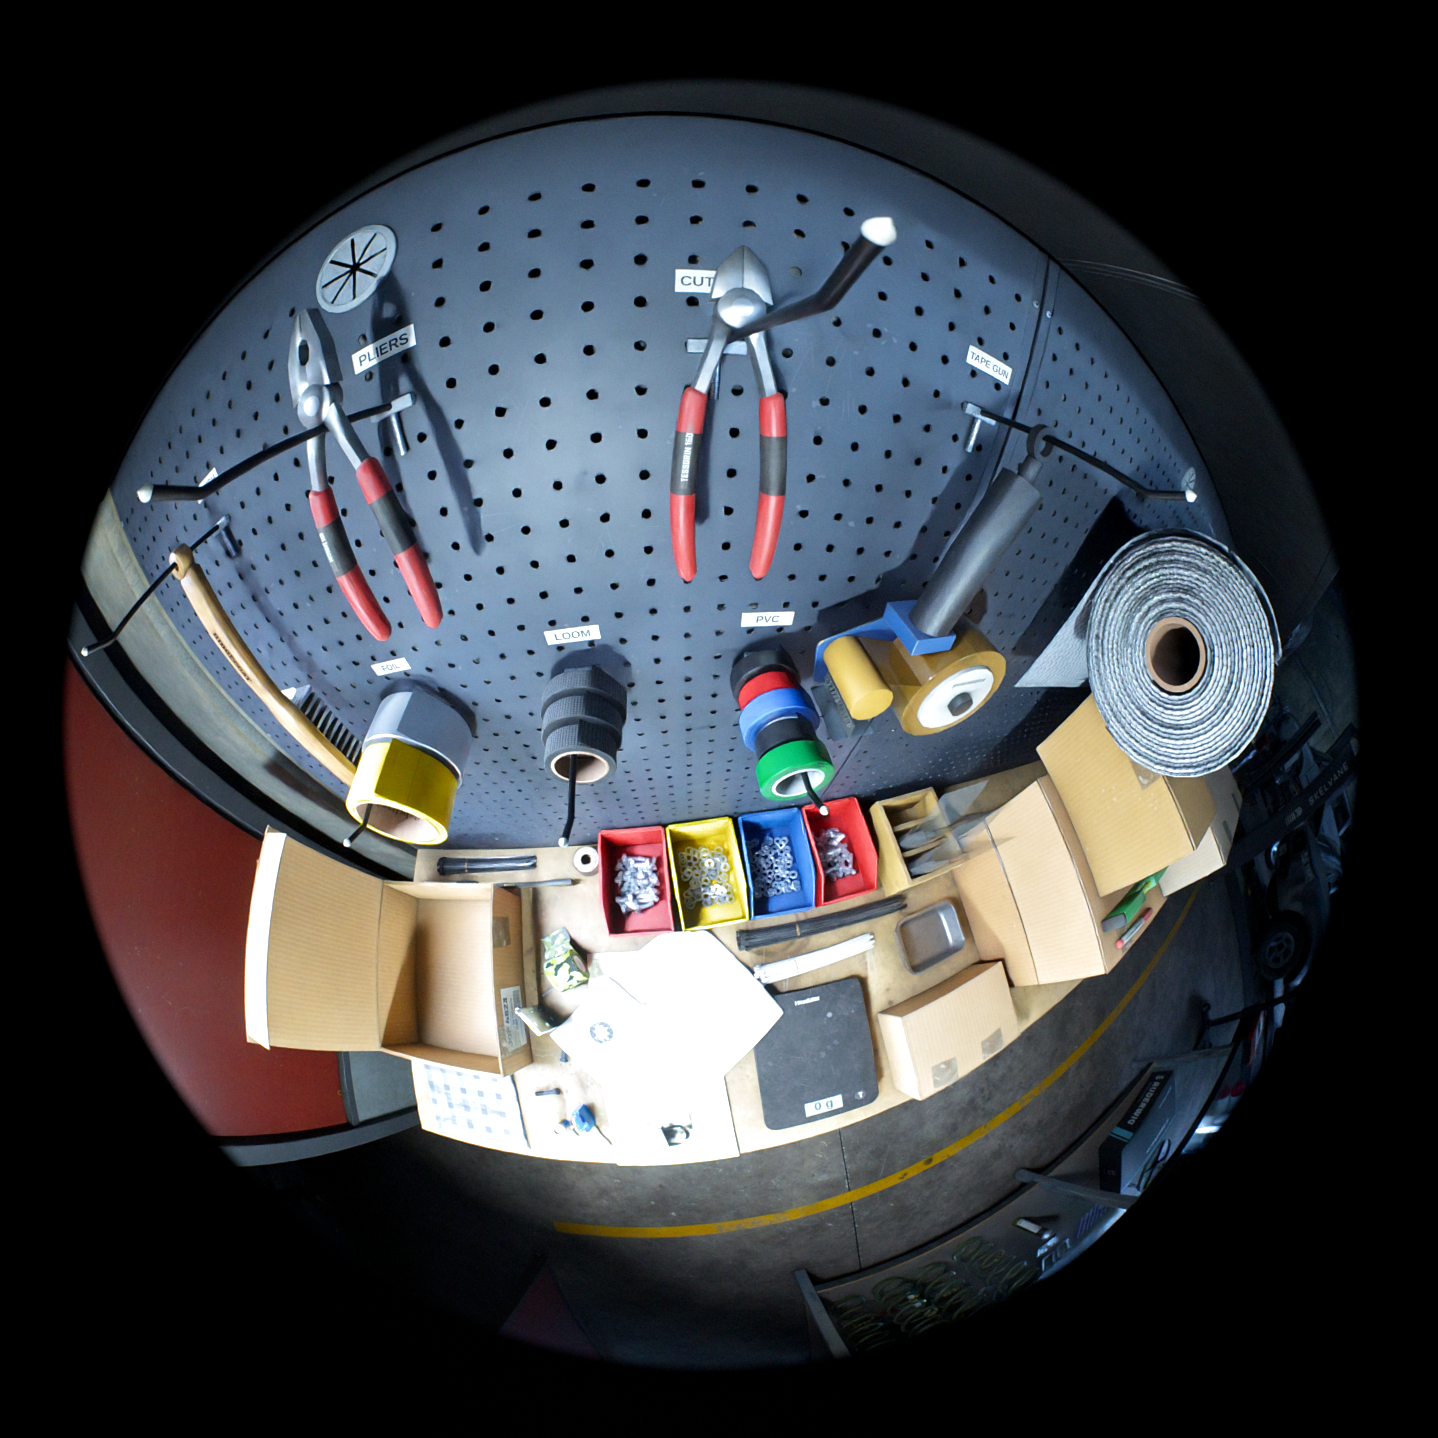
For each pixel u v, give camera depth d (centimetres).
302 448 8.1
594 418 14.1
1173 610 12.4
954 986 40.7
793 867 60.7
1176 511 15.0
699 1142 31.2
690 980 48.2
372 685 24.3
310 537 12.7
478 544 18.2
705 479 18.1
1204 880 105.3
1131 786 25.4
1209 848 17.5
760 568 17.3
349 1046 20.6
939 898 56.6
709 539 21.4
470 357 9.3
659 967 49.2
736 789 51.4
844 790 59.3
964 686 23.4
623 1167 67.1
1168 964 79.9
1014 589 27.0
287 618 15.9
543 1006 43.5
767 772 23.5
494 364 10.7
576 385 12.3
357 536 14.4
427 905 50.3
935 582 18.9
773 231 6.1
